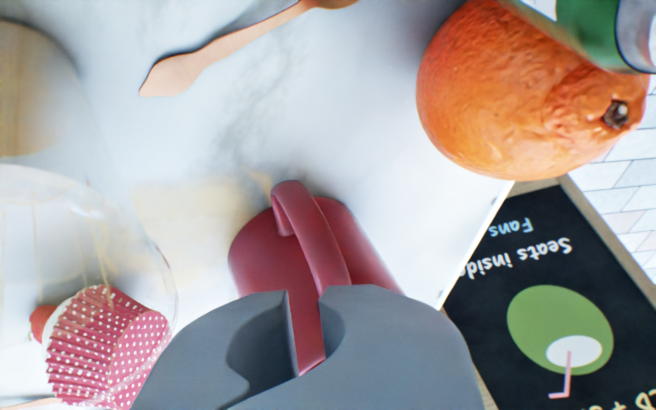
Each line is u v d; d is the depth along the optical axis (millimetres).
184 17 219
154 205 284
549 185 1224
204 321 149
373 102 268
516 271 1133
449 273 384
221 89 245
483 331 1077
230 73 241
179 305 347
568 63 182
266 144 272
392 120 278
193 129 257
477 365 1045
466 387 97
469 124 205
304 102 259
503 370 1035
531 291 1108
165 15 217
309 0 218
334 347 150
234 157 274
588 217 1173
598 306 1079
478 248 1168
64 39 215
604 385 1005
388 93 266
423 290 393
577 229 1168
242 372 139
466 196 331
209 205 292
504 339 1065
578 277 1114
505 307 1097
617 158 1472
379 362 110
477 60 198
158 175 272
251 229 301
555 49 183
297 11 219
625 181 1549
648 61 137
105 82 232
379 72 256
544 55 184
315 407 99
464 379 99
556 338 1056
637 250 1823
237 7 221
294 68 245
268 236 290
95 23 214
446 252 366
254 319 147
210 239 310
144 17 216
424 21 242
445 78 210
